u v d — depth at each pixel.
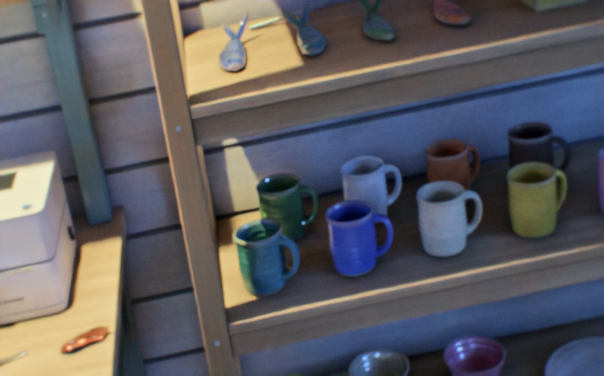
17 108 1.743
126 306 1.811
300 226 1.737
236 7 1.728
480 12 1.574
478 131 1.868
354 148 1.848
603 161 1.614
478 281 1.574
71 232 1.643
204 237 1.488
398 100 1.458
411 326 1.999
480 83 1.465
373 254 1.604
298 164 1.845
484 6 1.597
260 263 1.570
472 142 1.874
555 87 1.856
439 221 1.587
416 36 1.523
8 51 1.706
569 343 1.974
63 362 1.408
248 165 1.834
